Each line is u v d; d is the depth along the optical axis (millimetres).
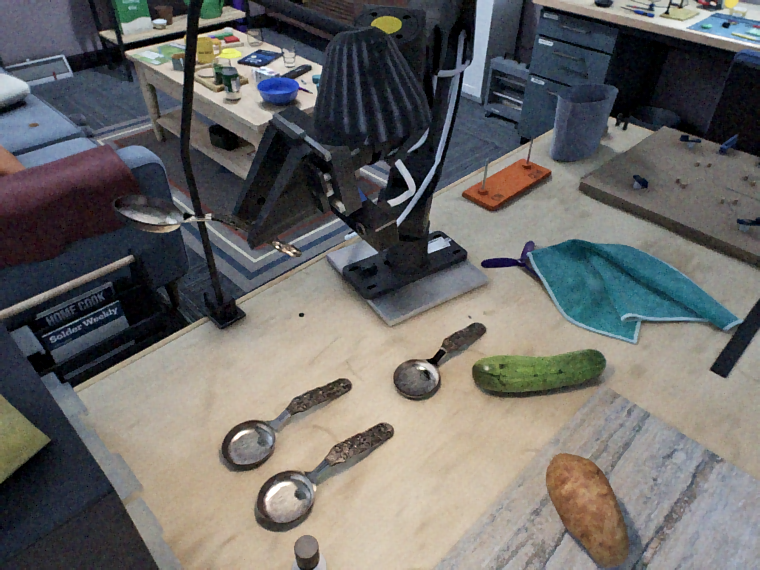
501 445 624
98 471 359
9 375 416
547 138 1208
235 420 641
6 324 1561
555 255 881
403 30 464
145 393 668
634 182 1036
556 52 2611
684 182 1040
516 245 910
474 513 563
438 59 642
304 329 754
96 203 1548
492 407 663
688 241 928
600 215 983
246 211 531
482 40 3232
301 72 2526
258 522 551
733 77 1595
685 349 741
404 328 760
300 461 603
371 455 610
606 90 1139
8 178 1516
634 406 665
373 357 719
